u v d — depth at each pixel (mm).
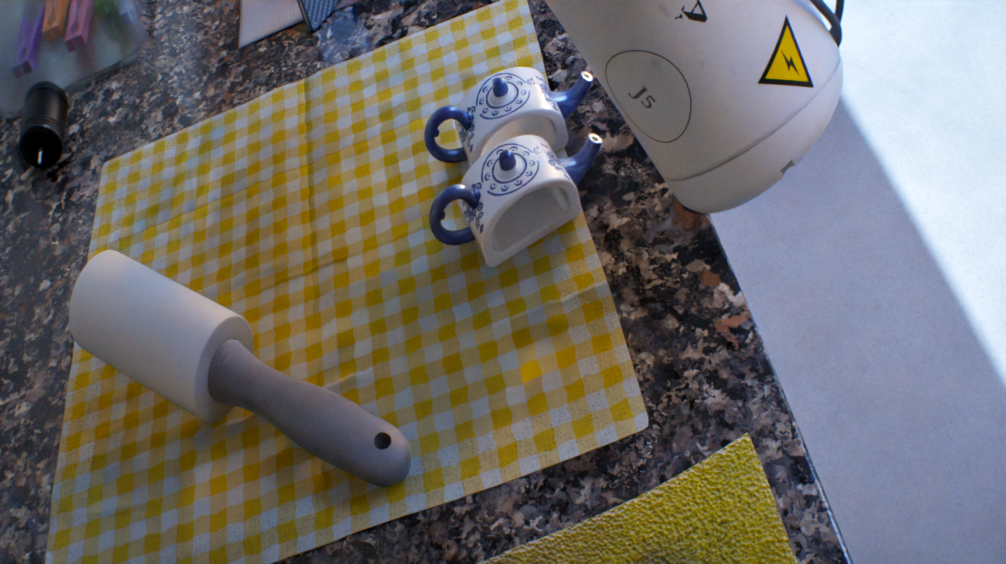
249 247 677
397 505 535
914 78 1916
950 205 1725
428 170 676
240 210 702
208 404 574
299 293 641
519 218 622
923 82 1905
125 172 762
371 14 798
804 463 493
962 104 1849
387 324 609
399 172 683
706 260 580
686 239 592
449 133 692
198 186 729
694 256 583
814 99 468
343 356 603
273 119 750
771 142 467
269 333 627
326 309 628
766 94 460
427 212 654
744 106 461
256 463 574
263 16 835
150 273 598
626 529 491
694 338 551
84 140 804
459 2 778
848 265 1709
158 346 567
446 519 525
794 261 1743
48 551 573
